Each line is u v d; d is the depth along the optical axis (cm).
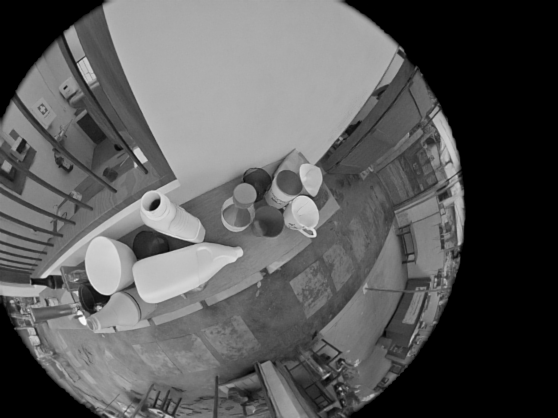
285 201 33.4
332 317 102.9
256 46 8.4
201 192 40.4
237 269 34.4
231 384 62.9
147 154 20.5
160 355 88.3
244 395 49.7
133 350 85.4
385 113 41.8
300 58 10.4
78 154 130.6
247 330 105.3
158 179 28.4
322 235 137.2
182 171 27.3
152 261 23.8
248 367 86.5
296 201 34.0
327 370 65.3
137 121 14.1
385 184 171.5
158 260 24.4
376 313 88.9
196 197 40.4
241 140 27.3
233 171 38.5
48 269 20.4
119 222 29.6
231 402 55.8
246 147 30.5
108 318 13.5
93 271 23.9
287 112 23.7
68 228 23.7
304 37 6.1
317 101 22.2
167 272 22.6
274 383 50.8
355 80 14.1
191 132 19.4
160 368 79.4
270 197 36.4
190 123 17.7
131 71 6.6
